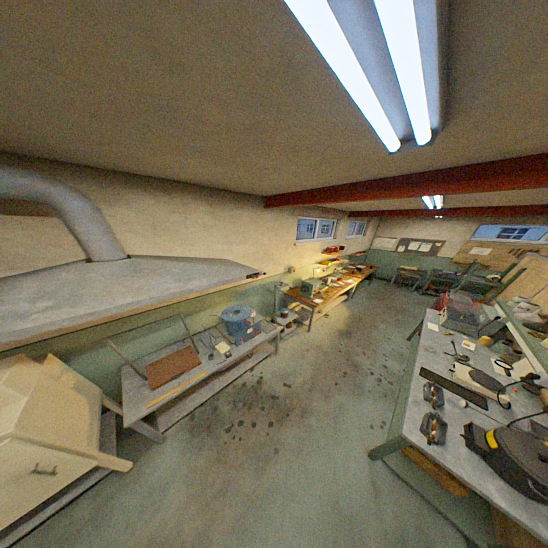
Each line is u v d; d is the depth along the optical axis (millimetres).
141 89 334
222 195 1345
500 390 1011
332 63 225
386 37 195
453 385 1153
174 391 1181
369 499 1065
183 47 251
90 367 1224
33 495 737
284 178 962
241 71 289
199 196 1231
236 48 251
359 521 985
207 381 1703
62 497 965
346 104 361
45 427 743
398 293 4358
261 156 653
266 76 297
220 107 380
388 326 2911
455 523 902
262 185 1153
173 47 251
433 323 1897
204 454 1253
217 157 674
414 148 463
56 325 576
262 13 208
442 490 1014
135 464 1193
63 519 968
